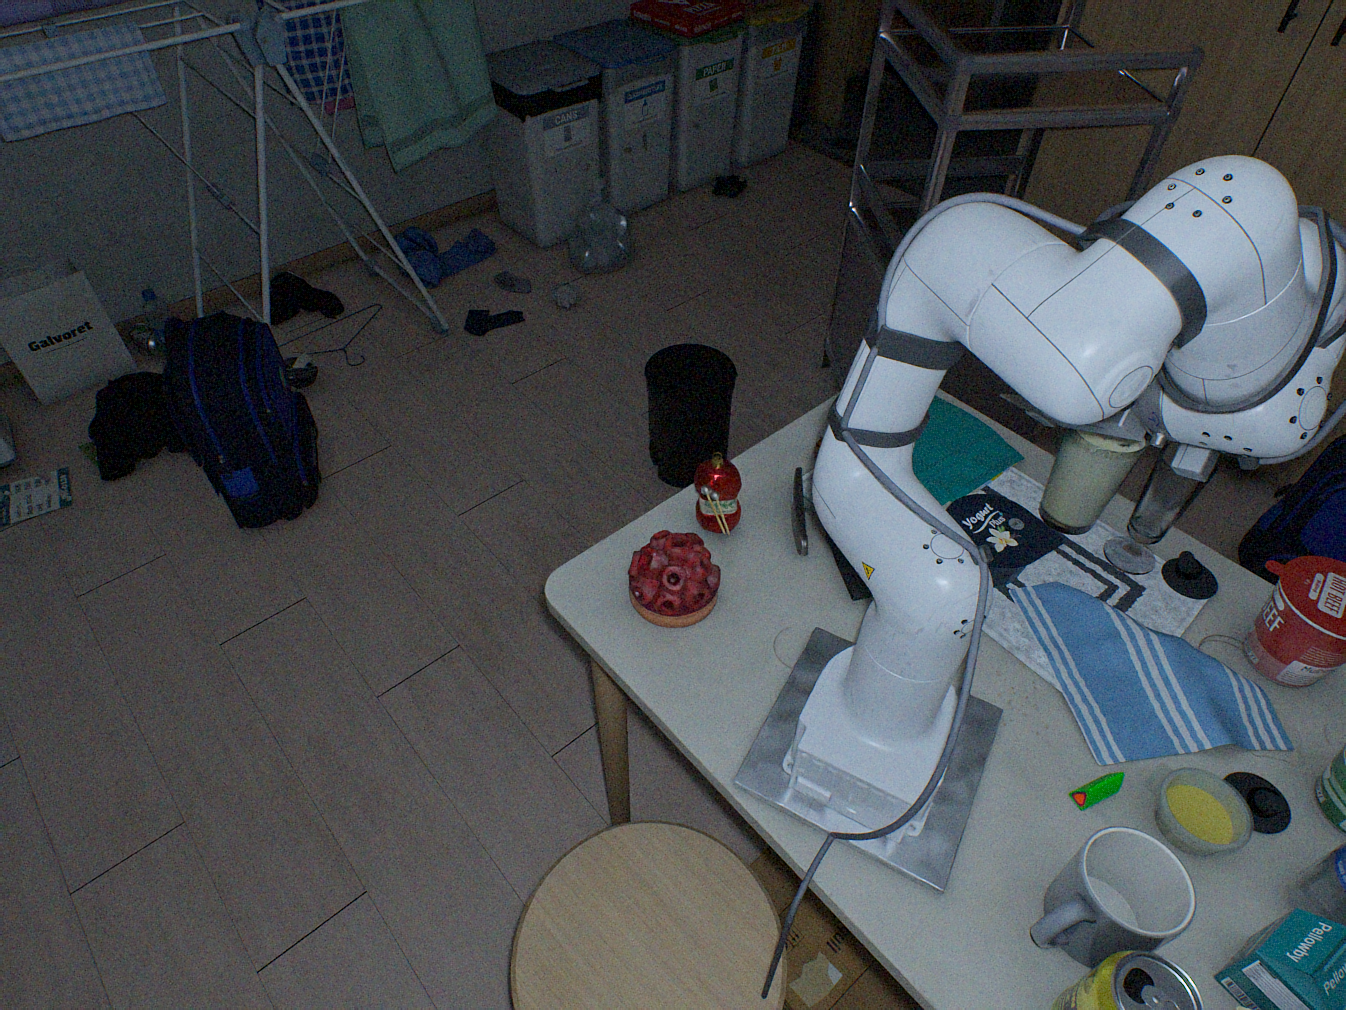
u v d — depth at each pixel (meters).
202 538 1.914
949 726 0.718
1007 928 0.687
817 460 0.654
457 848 1.440
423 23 1.958
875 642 0.637
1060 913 0.617
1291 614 0.791
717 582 0.880
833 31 3.274
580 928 0.936
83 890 1.388
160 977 1.301
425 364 2.361
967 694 0.563
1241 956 0.640
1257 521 1.828
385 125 2.039
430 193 2.803
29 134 1.601
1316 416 0.588
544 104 2.464
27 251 2.148
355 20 1.865
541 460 2.099
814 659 0.851
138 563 1.862
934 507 0.612
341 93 2.274
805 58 3.307
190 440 1.805
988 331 0.488
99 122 2.098
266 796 1.500
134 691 1.643
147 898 1.380
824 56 3.359
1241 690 0.824
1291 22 1.577
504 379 2.318
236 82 2.248
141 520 1.950
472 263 2.722
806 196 3.060
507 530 1.938
